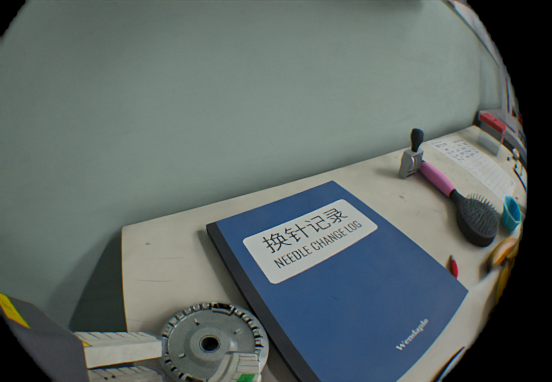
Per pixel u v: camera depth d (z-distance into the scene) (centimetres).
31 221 26.7
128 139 28.5
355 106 39.0
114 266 36.2
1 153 20.4
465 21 41.1
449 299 15.5
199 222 31.6
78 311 37.9
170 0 22.4
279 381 14.2
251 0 25.5
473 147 46.6
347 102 38.0
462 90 53.2
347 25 31.3
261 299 20.1
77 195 28.7
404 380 10.9
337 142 41.2
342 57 33.7
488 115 45.6
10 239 25.6
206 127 31.7
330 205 30.6
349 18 30.8
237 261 24.1
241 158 35.8
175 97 28.4
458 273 18.0
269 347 17.2
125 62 24.1
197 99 29.6
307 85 34.0
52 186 26.5
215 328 17.3
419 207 30.2
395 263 21.4
